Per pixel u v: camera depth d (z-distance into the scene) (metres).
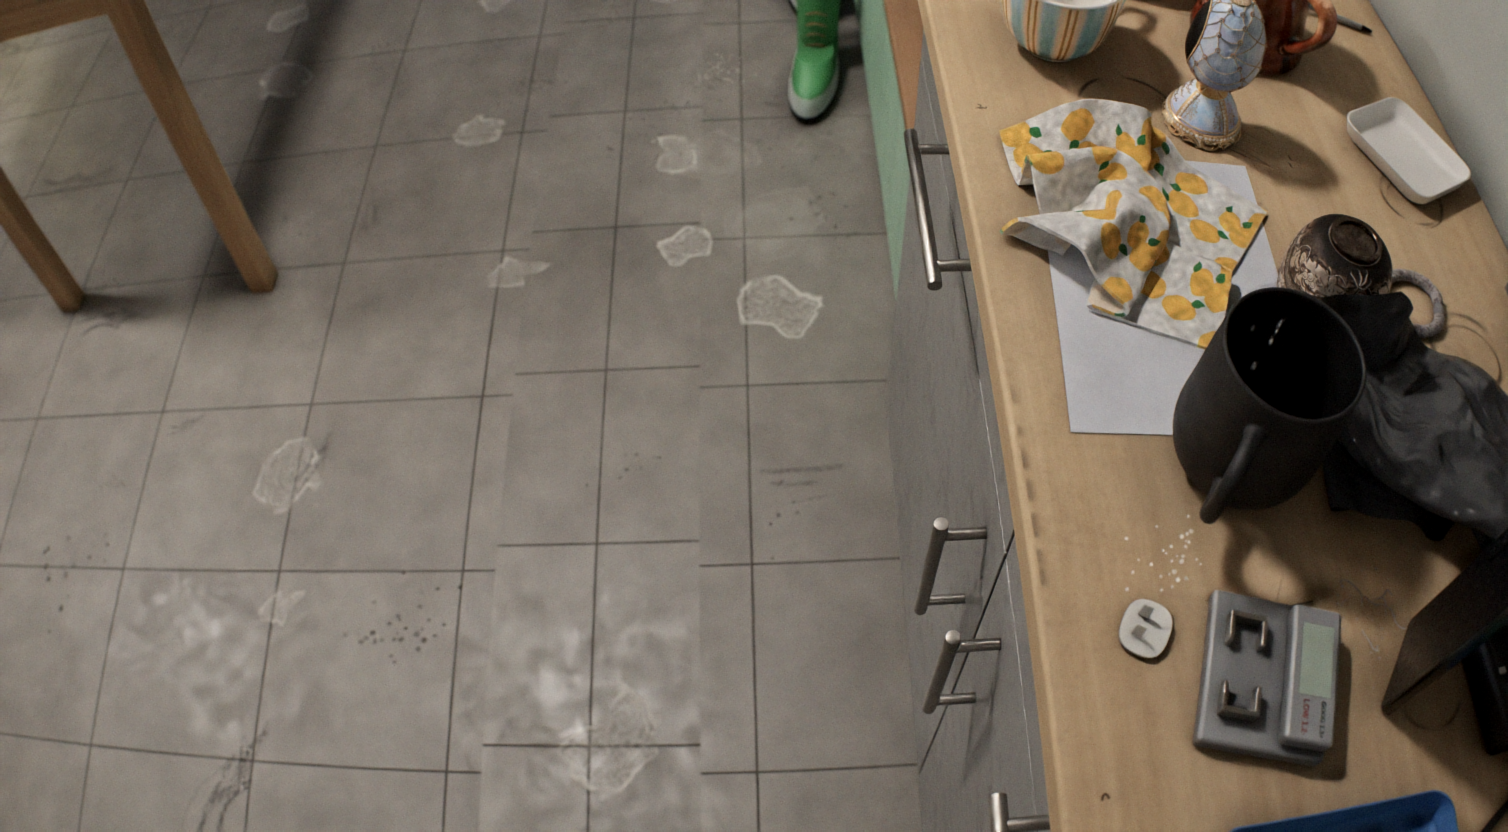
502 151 2.065
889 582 1.578
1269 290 0.570
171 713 1.479
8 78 2.369
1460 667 0.556
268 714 1.482
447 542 1.628
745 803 1.414
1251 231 0.729
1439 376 0.639
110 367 1.829
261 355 1.827
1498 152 0.726
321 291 1.898
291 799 1.414
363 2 2.370
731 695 1.495
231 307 1.889
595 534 1.631
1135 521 0.618
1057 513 0.623
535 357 1.803
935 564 0.900
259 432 1.742
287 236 1.976
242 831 1.386
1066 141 0.755
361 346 1.829
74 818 1.381
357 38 2.294
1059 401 0.663
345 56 2.261
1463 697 0.546
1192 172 0.760
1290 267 0.667
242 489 1.685
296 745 1.458
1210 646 0.564
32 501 1.679
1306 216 0.742
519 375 1.785
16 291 1.949
